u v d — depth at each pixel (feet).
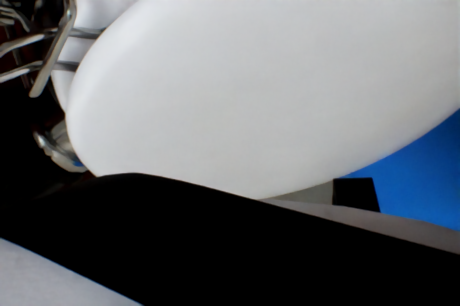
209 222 0.194
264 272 0.166
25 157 1.002
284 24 0.516
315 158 0.666
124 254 0.185
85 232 0.201
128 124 0.560
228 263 0.173
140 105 0.546
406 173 1.129
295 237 0.179
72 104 0.549
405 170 1.131
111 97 0.536
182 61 0.520
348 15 0.526
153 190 0.221
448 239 0.211
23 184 1.018
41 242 0.199
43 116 1.015
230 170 0.643
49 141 0.999
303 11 0.511
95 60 0.518
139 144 0.582
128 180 0.235
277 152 0.639
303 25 0.521
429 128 0.696
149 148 0.589
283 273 0.165
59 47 0.528
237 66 0.535
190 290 0.164
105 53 0.513
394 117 0.648
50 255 0.191
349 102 0.608
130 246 0.189
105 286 0.172
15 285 0.185
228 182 0.661
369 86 0.598
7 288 0.184
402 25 0.550
